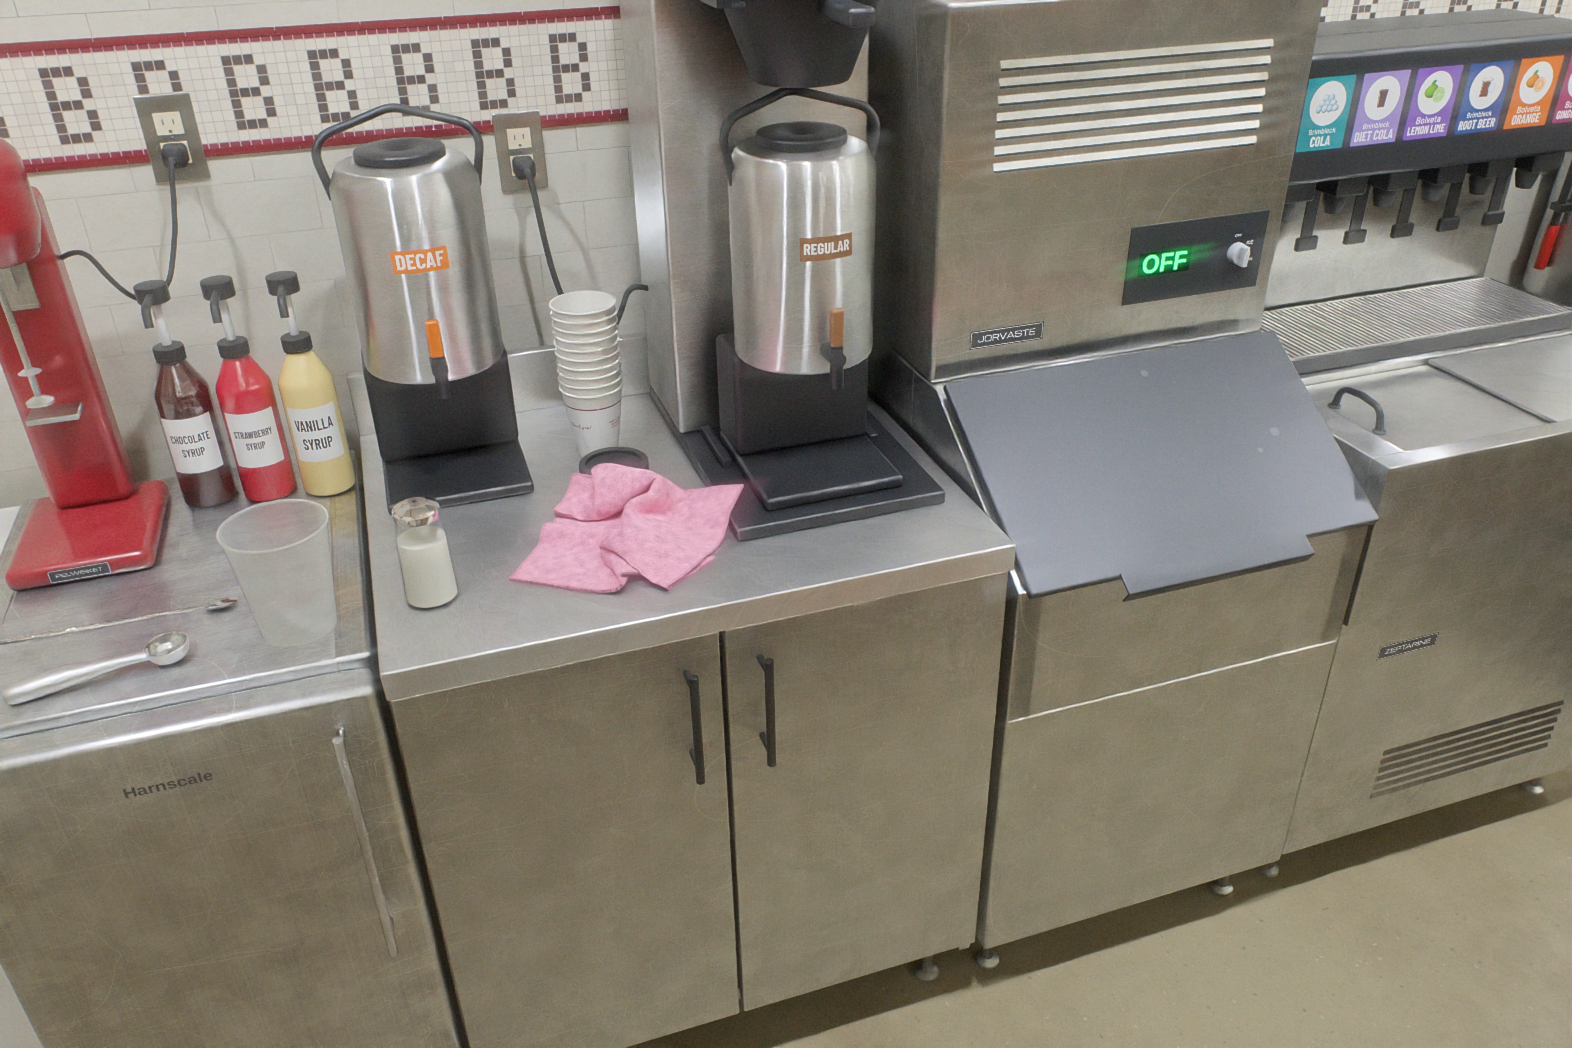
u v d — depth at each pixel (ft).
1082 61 5.275
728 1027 6.555
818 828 5.650
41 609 4.862
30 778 4.137
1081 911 6.599
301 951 4.882
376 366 5.363
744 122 5.359
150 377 5.834
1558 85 6.596
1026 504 5.464
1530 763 7.456
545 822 5.090
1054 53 5.226
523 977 5.481
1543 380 6.591
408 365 5.294
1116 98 5.426
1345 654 6.338
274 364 5.996
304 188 5.659
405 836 4.790
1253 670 6.102
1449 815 7.843
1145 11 5.272
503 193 5.966
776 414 5.589
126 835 4.365
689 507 5.455
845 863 5.827
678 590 4.912
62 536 5.163
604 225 6.207
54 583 4.995
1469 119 6.504
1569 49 6.503
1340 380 6.702
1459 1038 6.430
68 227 5.417
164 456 6.034
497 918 5.259
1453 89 6.375
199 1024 4.888
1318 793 6.862
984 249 5.572
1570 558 6.529
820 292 5.023
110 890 4.453
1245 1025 6.518
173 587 4.987
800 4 4.450
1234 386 5.999
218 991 4.840
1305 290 7.295
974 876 6.195
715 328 5.786
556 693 4.794
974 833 6.034
